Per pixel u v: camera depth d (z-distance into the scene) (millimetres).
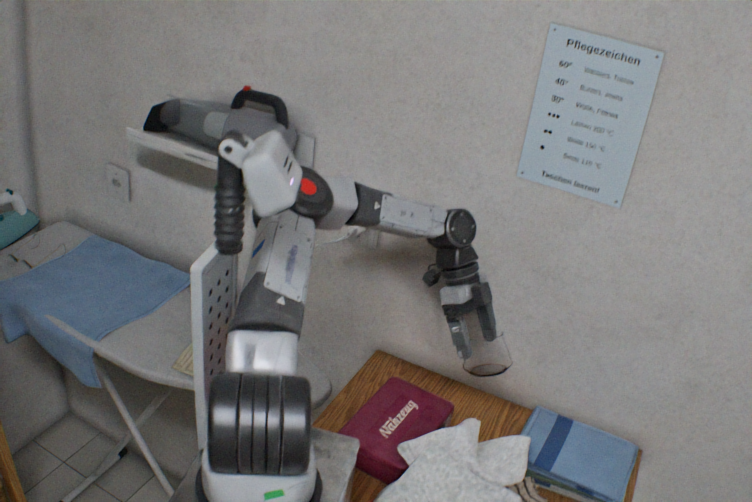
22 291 1479
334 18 1252
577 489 1165
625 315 1233
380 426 1219
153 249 1741
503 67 1151
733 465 1247
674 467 1311
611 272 1212
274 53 1341
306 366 1438
